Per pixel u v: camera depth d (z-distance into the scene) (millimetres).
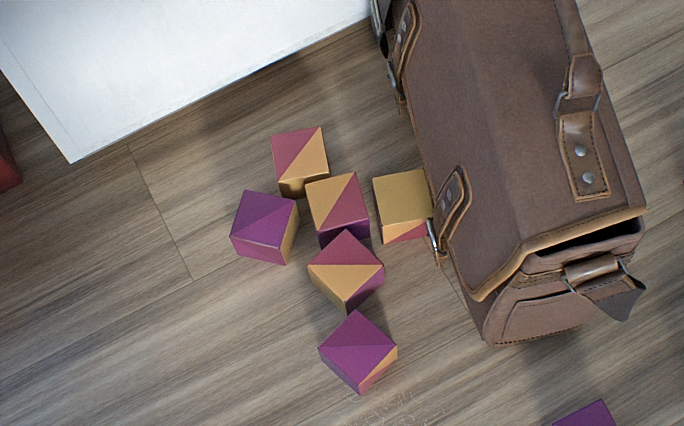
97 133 1060
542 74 819
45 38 880
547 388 1027
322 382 1044
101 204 1140
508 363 1040
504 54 827
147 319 1082
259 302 1083
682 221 1091
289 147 1088
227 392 1045
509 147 790
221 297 1088
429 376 1040
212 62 1057
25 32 858
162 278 1100
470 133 849
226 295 1088
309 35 1108
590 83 750
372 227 1110
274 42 1085
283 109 1176
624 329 1047
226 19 1001
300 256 1101
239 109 1179
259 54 1090
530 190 779
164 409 1041
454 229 917
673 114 1145
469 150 857
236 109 1179
